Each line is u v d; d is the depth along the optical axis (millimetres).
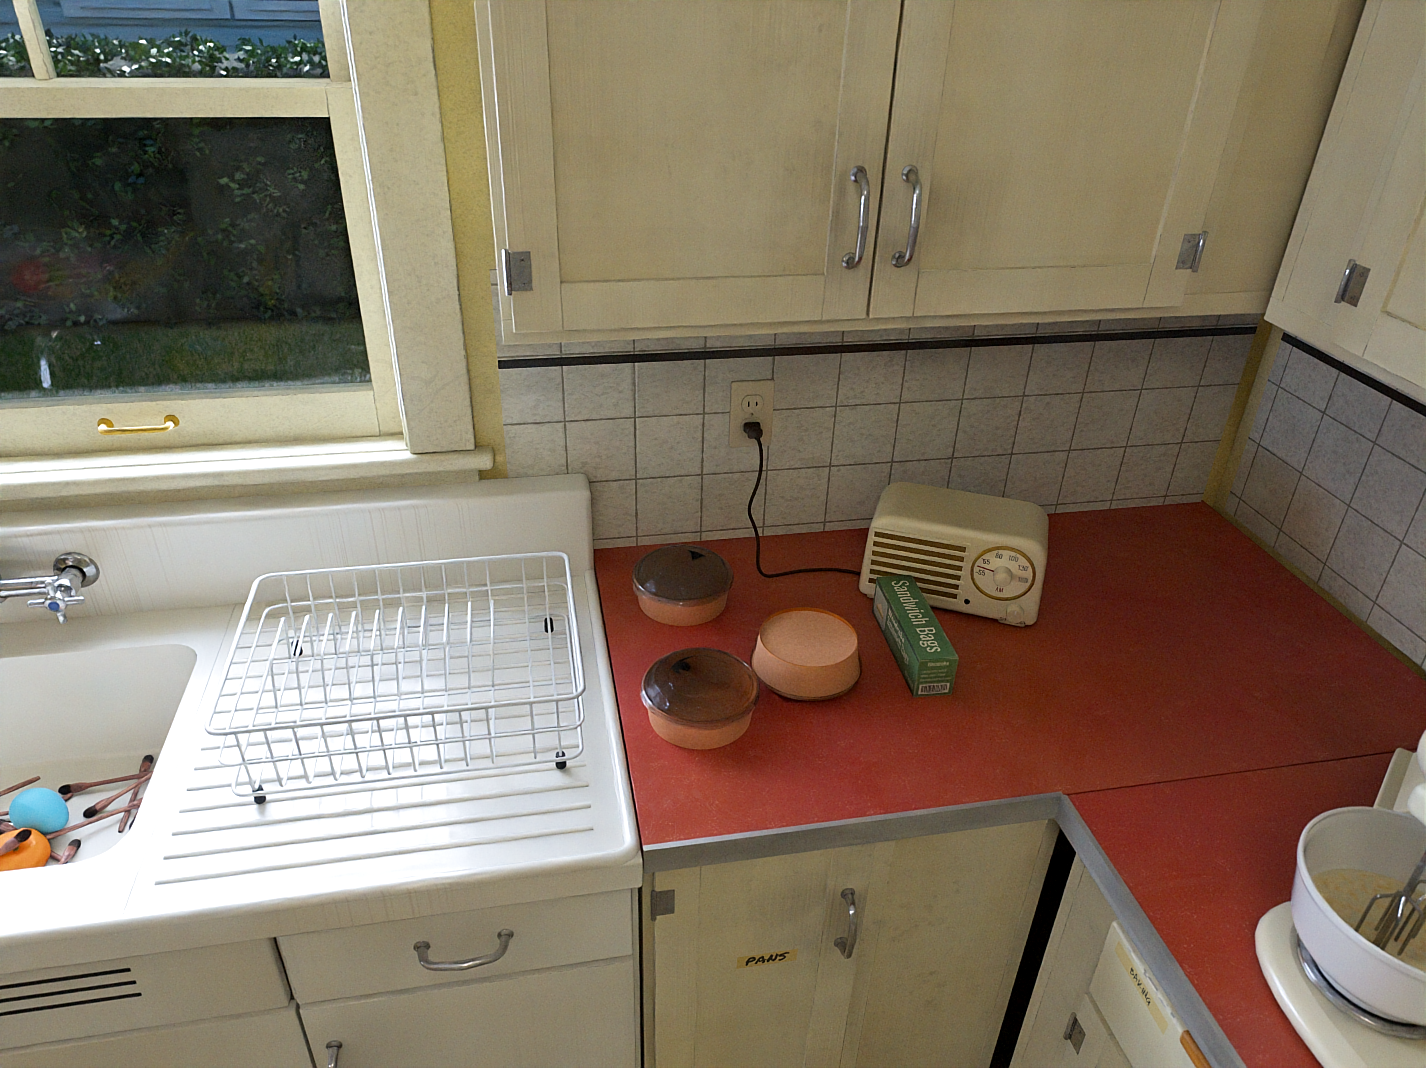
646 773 1228
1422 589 1437
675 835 1145
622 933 1229
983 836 1297
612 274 1124
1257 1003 984
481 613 1510
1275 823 1185
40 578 1395
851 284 1175
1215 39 1107
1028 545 1426
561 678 1384
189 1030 1173
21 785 1416
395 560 1528
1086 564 1661
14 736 1450
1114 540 1730
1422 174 1040
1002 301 1223
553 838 1145
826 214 1134
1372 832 1006
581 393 1516
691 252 1128
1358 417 1525
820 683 1321
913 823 1187
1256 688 1397
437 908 1096
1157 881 1107
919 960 1413
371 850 1123
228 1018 1181
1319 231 1204
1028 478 1755
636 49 1010
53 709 1442
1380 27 1100
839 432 1636
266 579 1503
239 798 1184
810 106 1070
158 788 1194
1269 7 1120
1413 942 950
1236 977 1008
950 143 1119
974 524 1457
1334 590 1596
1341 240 1173
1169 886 1102
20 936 1009
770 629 1386
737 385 1552
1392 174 1075
